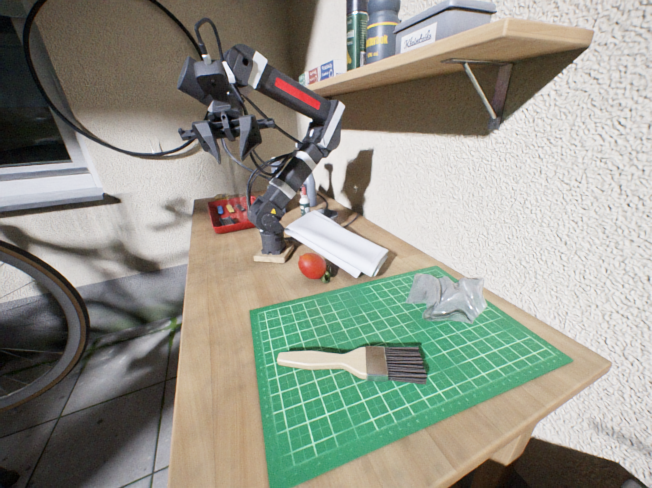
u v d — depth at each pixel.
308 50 1.203
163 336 1.529
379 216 0.939
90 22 1.074
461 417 0.327
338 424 0.321
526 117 0.454
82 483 0.913
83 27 1.072
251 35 1.306
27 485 0.913
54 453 1.000
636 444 0.407
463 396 0.348
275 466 0.285
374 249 0.612
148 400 1.178
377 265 0.580
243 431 0.321
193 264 0.702
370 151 0.909
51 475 0.937
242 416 0.337
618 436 0.425
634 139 0.345
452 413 0.329
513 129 0.477
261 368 0.398
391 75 0.557
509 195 0.507
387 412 0.332
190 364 0.412
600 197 0.387
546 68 0.415
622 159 0.359
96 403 1.174
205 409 0.347
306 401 0.349
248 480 0.277
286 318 0.495
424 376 0.357
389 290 0.563
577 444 0.485
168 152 1.318
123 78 1.176
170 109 1.285
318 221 0.662
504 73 0.469
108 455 0.987
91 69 1.125
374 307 0.515
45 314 1.390
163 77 1.230
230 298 0.562
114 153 1.260
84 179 1.329
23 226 1.224
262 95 1.423
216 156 0.449
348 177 1.095
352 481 0.273
